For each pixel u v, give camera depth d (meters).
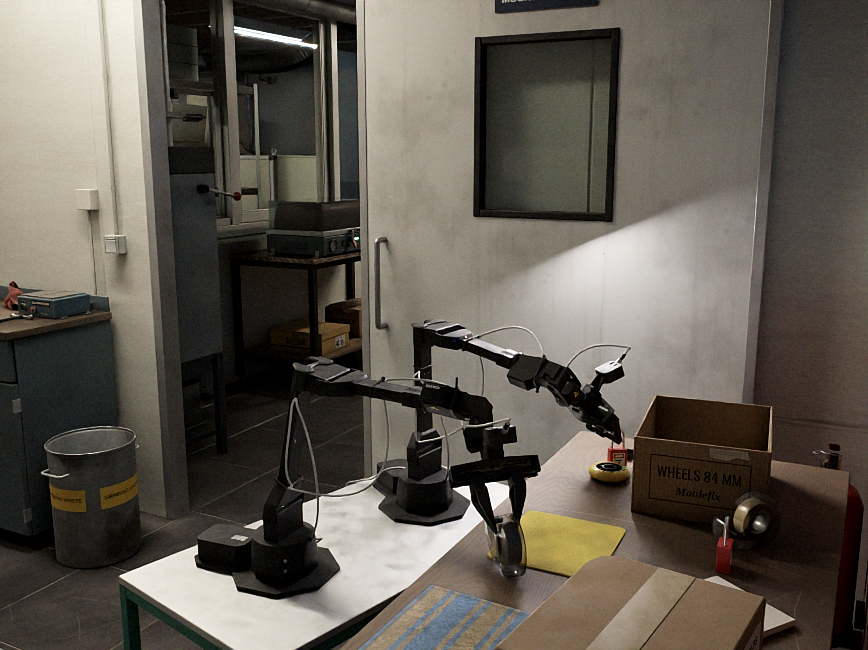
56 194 3.440
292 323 5.716
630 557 1.419
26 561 3.094
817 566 1.388
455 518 1.935
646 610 0.988
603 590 1.034
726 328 2.252
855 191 2.110
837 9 2.060
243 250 5.506
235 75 5.342
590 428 1.798
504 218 2.491
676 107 2.215
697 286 2.268
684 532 1.513
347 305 6.072
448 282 2.613
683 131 2.217
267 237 5.373
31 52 3.367
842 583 1.959
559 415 2.518
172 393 3.371
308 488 3.775
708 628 0.952
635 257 2.332
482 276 2.556
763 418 1.767
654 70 2.224
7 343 2.991
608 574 1.074
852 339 2.171
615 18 2.247
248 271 5.569
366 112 2.644
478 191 2.510
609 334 2.404
